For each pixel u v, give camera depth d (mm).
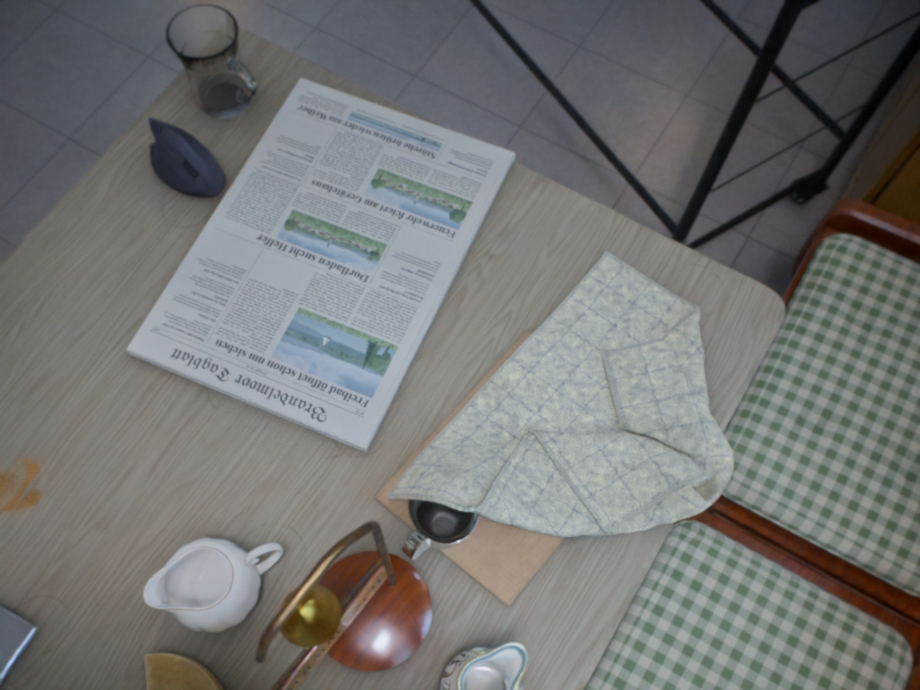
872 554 1034
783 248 1766
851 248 1188
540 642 725
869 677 980
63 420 795
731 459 752
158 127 826
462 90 1910
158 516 763
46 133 1863
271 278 837
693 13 1995
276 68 947
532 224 875
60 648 721
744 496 1066
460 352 822
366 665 701
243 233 855
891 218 1200
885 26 1983
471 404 795
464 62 1939
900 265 1179
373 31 1971
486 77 1924
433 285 835
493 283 850
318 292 831
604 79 1923
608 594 739
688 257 862
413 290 833
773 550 1068
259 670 715
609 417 791
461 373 814
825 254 1190
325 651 636
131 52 1945
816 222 1789
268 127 918
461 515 753
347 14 1989
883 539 1039
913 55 1386
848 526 1045
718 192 1815
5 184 1814
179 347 809
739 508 1088
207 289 832
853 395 1102
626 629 1004
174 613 660
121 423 794
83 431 791
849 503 1053
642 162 1842
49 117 1878
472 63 1938
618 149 1854
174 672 686
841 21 1988
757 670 980
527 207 882
